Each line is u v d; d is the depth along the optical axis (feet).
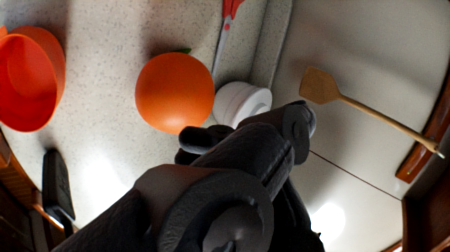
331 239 0.916
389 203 0.615
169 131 0.526
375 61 0.710
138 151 0.772
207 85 0.555
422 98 0.513
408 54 0.556
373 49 0.707
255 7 1.018
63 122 0.409
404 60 0.580
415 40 0.508
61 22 0.307
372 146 0.753
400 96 0.619
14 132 0.195
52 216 0.171
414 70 0.541
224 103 0.915
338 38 0.845
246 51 1.141
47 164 0.290
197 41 0.810
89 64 0.452
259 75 1.224
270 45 1.123
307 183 1.093
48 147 0.351
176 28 0.691
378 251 0.553
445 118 0.370
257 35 1.160
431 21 0.401
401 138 0.615
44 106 0.303
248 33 1.078
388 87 0.671
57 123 0.385
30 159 0.260
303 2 0.949
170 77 0.467
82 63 0.428
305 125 0.164
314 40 0.953
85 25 0.387
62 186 0.298
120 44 0.527
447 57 0.359
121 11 0.475
